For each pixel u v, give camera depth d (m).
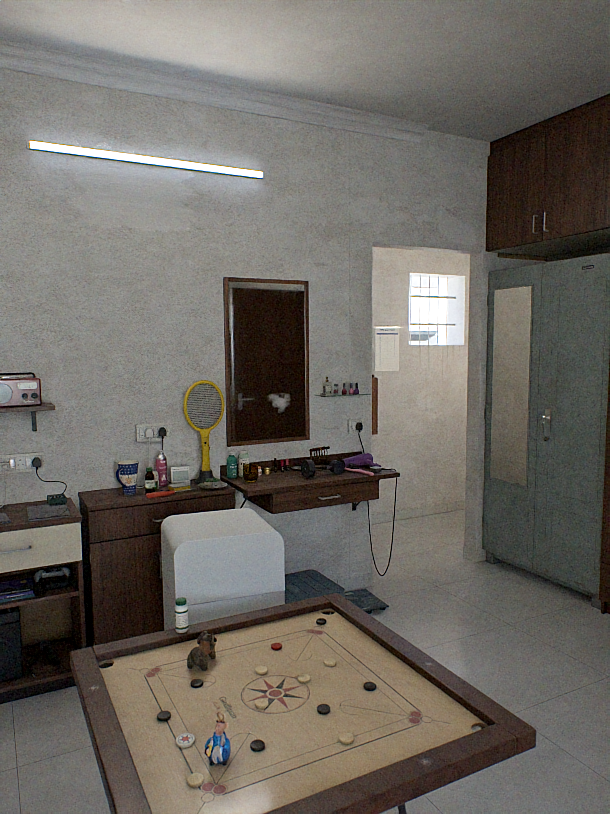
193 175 3.115
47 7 2.369
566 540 3.614
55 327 2.881
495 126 3.697
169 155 3.051
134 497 2.870
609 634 3.182
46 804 2.027
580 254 4.055
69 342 2.915
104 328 2.983
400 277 5.099
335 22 2.495
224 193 3.197
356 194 3.559
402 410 5.231
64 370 2.916
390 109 3.418
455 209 3.898
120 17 2.444
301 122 3.360
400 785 1.175
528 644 3.083
